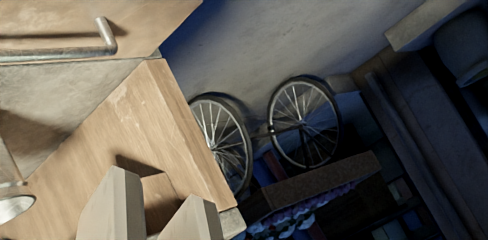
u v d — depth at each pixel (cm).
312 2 339.6
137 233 14.6
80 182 77.3
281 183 358.3
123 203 15.3
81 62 61.9
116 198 15.3
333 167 389.5
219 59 352.0
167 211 64.9
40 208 83.5
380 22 428.5
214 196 64.2
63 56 50.7
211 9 290.3
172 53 314.8
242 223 64.9
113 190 15.5
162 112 66.8
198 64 344.2
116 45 54.8
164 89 67.3
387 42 482.8
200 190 64.7
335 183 383.6
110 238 14.3
